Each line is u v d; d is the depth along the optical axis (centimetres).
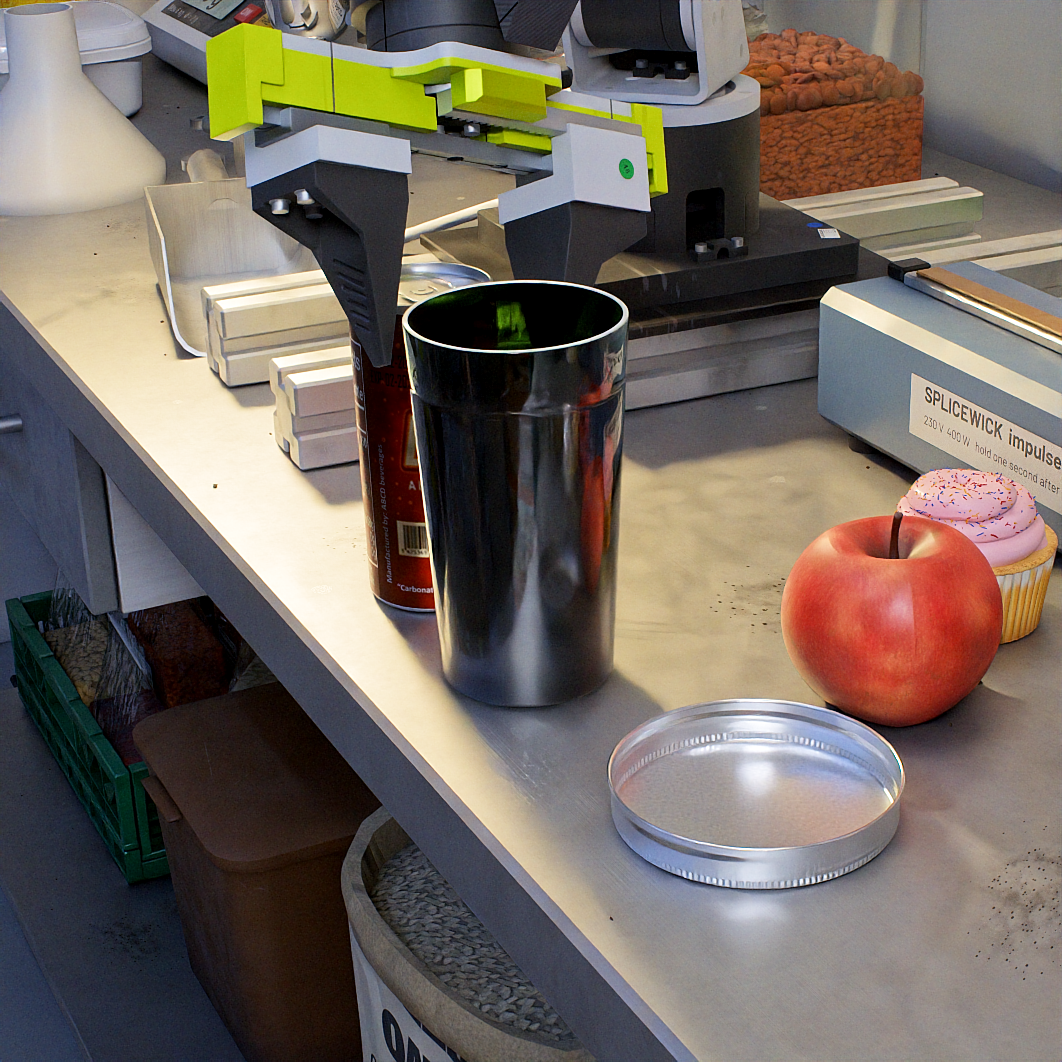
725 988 58.9
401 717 73.4
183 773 163.1
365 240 69.0
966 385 84.4
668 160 99.1
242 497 91.5
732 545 85.5
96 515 132.2
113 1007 174.7
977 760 69.6
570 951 61.8
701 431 96.8
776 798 67.8
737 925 61.6
